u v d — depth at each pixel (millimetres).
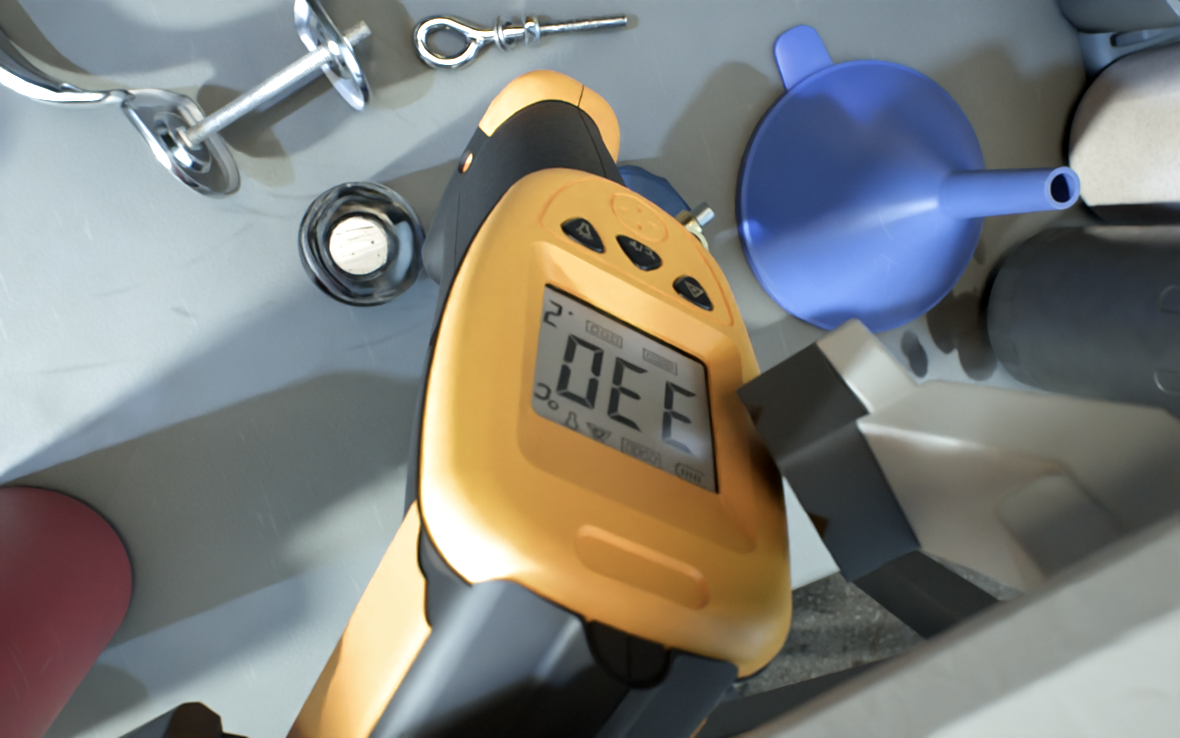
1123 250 345
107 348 335
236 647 364
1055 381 381
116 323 334
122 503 345
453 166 353
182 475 348
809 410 85
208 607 359
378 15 338
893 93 360
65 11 315
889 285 364
